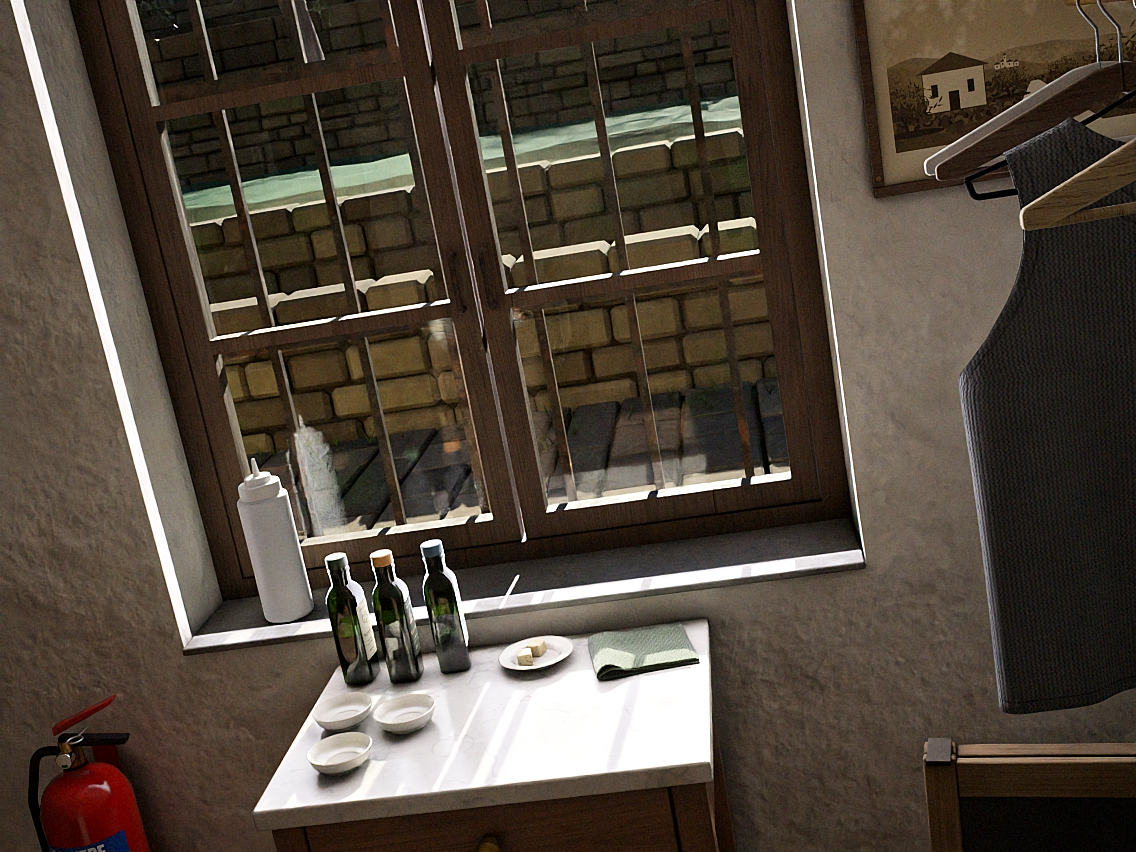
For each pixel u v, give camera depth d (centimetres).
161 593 221.5
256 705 225.4
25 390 214.2
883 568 209.3
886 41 187.8
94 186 215.9
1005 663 155.8
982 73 187.8
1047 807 169.5
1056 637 153.9
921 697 214.4
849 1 187.7
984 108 189.0
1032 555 151.6
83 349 211.5
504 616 217.0
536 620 216.7
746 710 217.7
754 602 212.6
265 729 226.4
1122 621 155.1
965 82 188.3
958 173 158.8
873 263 197.0
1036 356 145.8
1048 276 143.6
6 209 206.5
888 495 206.1
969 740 215.6
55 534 220.4
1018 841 170.9
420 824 178.5
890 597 210.4
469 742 186.7
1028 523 150.6
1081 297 144.0
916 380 201.0
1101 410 147.7
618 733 181.7
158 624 223.0
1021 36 186.1
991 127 164.3
